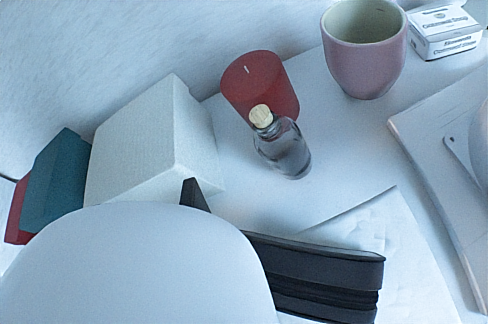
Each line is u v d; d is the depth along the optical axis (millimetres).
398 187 174
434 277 124
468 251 112
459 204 132
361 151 205
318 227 188
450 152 153
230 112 300
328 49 187
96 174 218
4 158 328
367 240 165
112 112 332
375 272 94
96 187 206
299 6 261
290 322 153
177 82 240
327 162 214
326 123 235
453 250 127
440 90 182
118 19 216
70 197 226
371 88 192
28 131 298
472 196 129
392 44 149
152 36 249
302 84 274
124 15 214
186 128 215
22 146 322
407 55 231
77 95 281
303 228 193
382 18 191
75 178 245
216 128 296
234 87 208
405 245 149
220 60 307
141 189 185
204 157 234
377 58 160
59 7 174
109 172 207
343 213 185
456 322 96
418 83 209
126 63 268
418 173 166
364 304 87
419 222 152
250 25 272
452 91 175
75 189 239
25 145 323
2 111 241
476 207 124
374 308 88
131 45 249
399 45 153
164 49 269
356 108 228
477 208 123
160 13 227
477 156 127
